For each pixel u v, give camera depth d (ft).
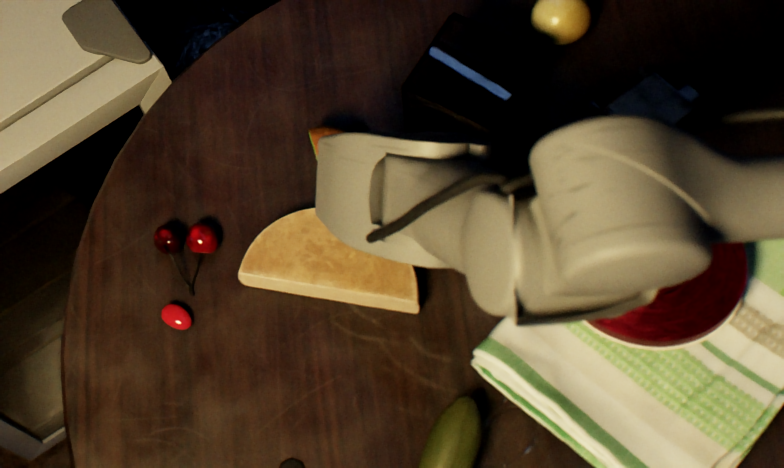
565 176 1.674
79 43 3.758
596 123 1.671
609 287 1.660
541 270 1.797
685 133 1.682
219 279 2.994
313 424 2.743
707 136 2.824
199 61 3.348
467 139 2.403
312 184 3.054
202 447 2.790
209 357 2.897
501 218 1.841
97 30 3.763
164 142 3.245
